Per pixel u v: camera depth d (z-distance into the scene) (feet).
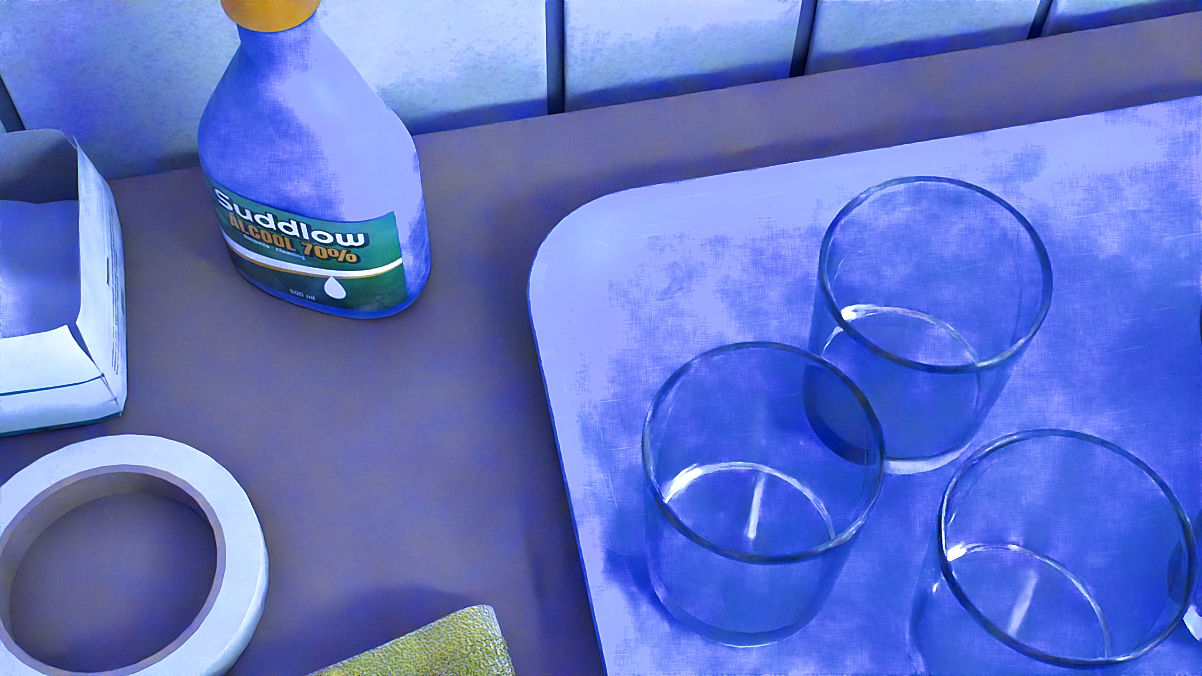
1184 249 2.342
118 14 2.263
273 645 2.046
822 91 2.483
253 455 2.171
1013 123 2.459
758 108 2.466
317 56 1.917
